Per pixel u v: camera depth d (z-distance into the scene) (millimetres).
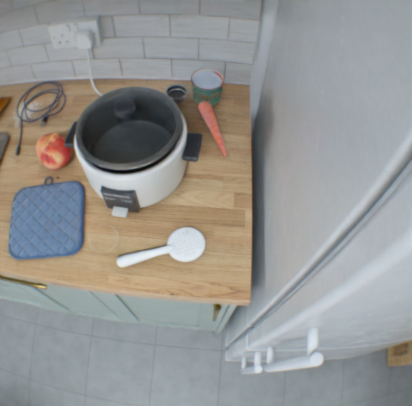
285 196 573
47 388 1316
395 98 212
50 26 757
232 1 724
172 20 787
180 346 1456
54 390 1315
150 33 827
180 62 912
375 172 250
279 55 668
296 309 441
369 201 270
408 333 670
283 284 532
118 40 849
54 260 699
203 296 671
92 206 763
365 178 269
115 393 1336
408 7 163
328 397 1319
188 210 762
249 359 1232
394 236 212
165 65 924
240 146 849
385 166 233
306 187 451
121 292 684
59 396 1303
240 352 955
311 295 386
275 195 660
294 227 499
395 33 195
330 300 331
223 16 766
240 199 777
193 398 1339
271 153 730
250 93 1005
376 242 240
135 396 1335
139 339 1467
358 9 257
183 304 957
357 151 288
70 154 785
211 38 831
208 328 1298
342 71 321
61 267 692
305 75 469
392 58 209
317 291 367
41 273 683
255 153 985
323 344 709
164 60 908
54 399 1291
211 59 895
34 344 1421
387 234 223
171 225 744
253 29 793
